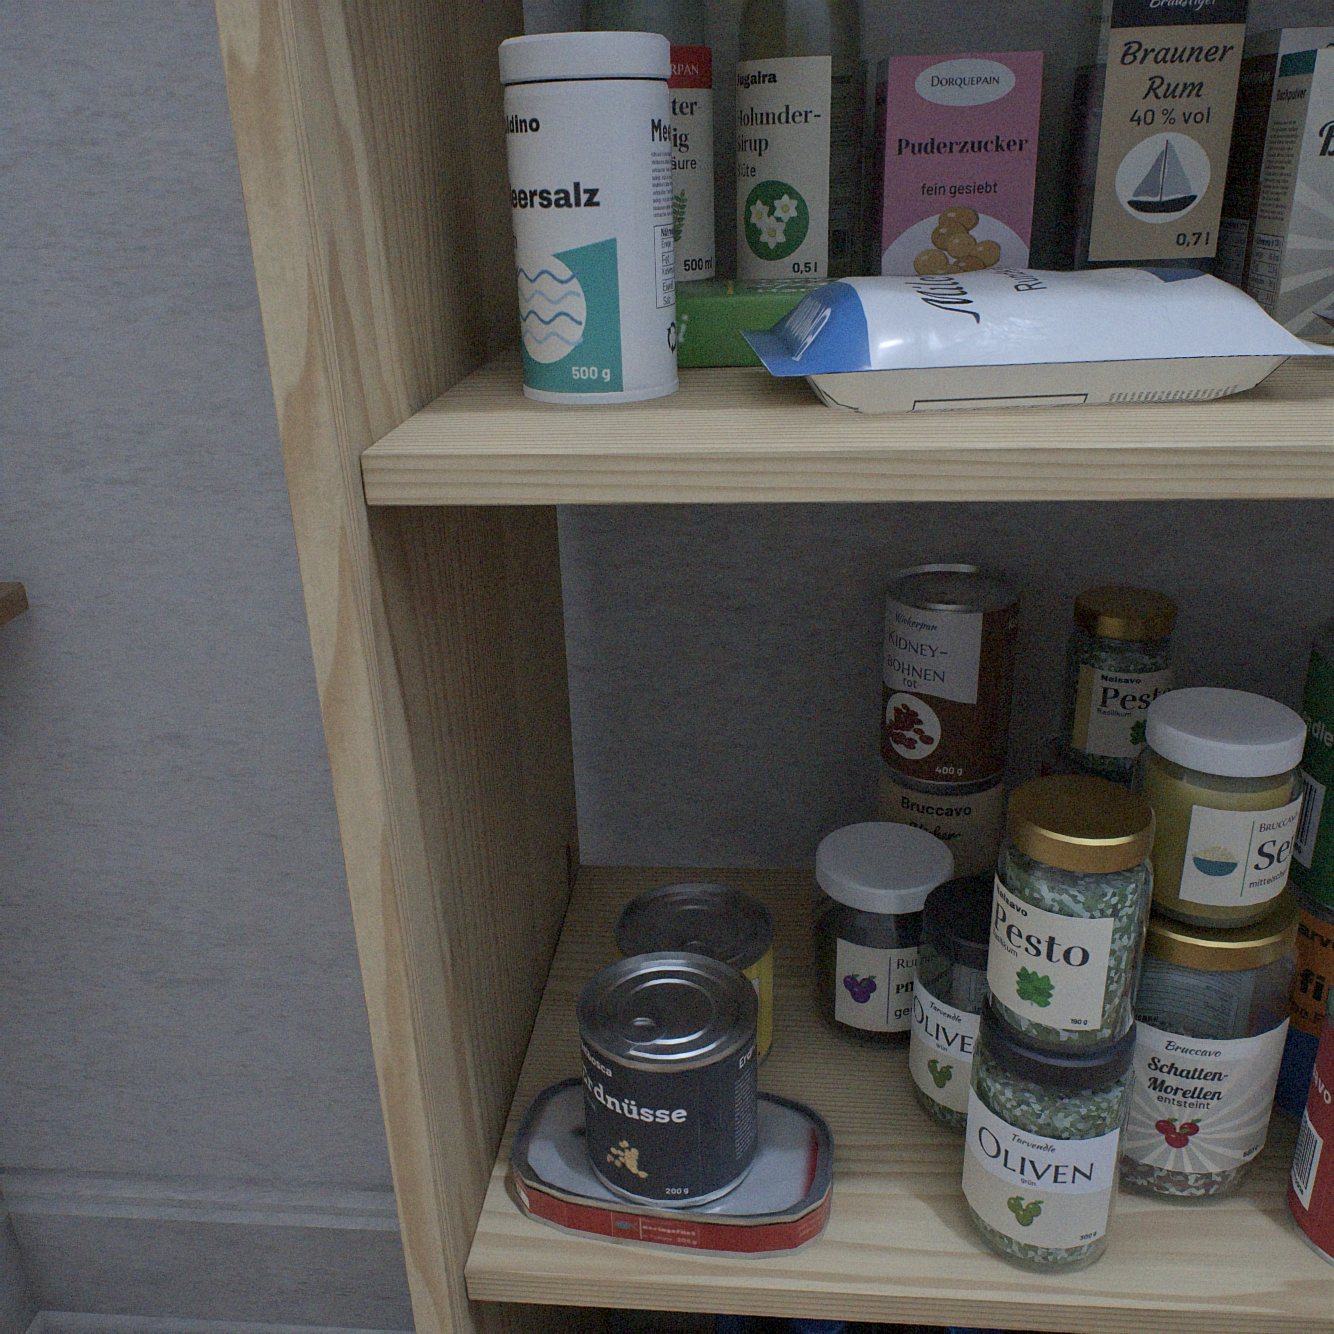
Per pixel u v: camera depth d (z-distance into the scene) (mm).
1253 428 392
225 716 863
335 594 401
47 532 821
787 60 573
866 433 404
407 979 460
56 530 820
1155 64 555
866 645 800
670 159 456
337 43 382
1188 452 377
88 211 738
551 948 747
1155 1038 531
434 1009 495
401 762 450
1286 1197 559
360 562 405
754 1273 534
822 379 405
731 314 524
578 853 846
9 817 913
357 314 401
